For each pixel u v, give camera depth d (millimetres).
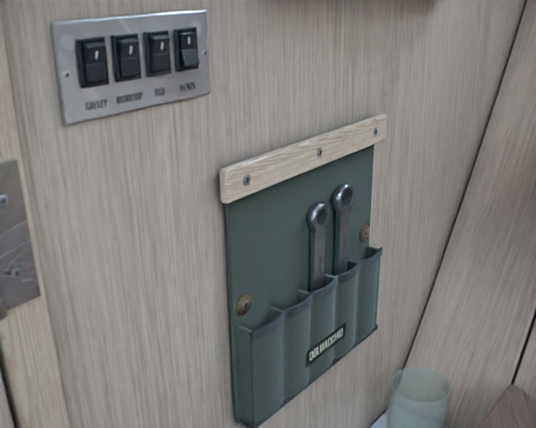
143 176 358
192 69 362
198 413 452
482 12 697
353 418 673
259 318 473
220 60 386
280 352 476
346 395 644
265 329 449
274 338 463
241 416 485
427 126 647
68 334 341
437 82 642
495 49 755
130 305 374
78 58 302
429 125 650
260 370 461
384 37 536
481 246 742
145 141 354
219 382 463
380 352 687
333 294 521
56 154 310
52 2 288
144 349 392
